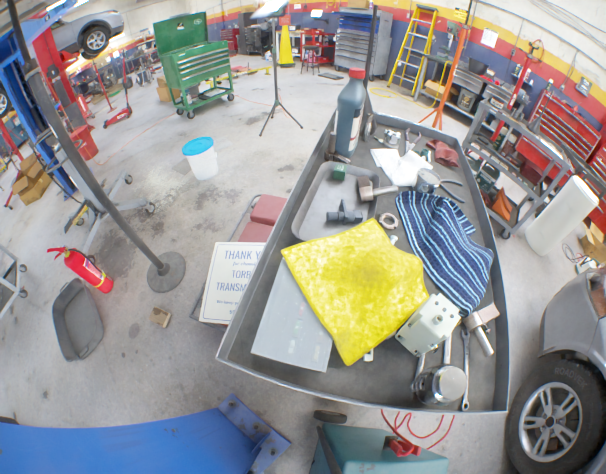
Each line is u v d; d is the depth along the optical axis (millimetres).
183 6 6798
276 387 919
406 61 3215
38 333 843
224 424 710
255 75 3829
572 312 558
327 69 4184
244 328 314
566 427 289
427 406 239
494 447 597
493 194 1584
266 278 364
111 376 832
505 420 680
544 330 738
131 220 1506
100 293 1126
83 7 3166
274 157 1942
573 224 961
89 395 725
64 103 2035
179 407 810
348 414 840
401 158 568
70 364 799
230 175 1794
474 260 347
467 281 337
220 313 1026
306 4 3676
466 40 2141
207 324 1006
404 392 256
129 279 1208
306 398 890
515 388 782
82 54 2703
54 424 508
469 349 284
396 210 459
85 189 1144
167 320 1061
